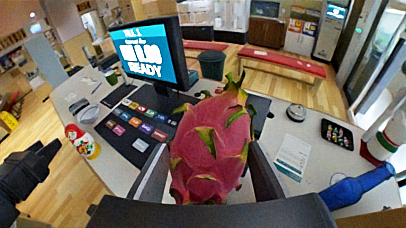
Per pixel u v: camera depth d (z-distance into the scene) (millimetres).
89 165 417
